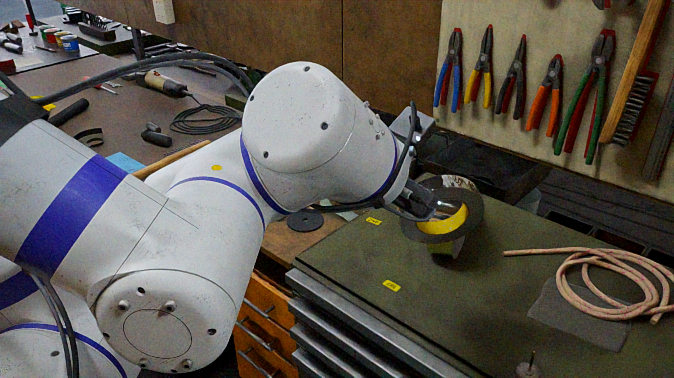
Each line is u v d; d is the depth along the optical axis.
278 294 1.426
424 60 1.249
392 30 1.279
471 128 1.230
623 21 0.931
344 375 1.041
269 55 1.631
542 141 1.122
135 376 0.627
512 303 0.957
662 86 0.929
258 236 0.477
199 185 0.466
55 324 0.566
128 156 1.564
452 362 0.852
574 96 1.019
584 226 1.604
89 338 0.571
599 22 0.958
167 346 0.391
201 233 0.411
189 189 0.461
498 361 0.847
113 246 0.372
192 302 0.369
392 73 1.330
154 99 1.943
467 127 1.236
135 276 0.368
